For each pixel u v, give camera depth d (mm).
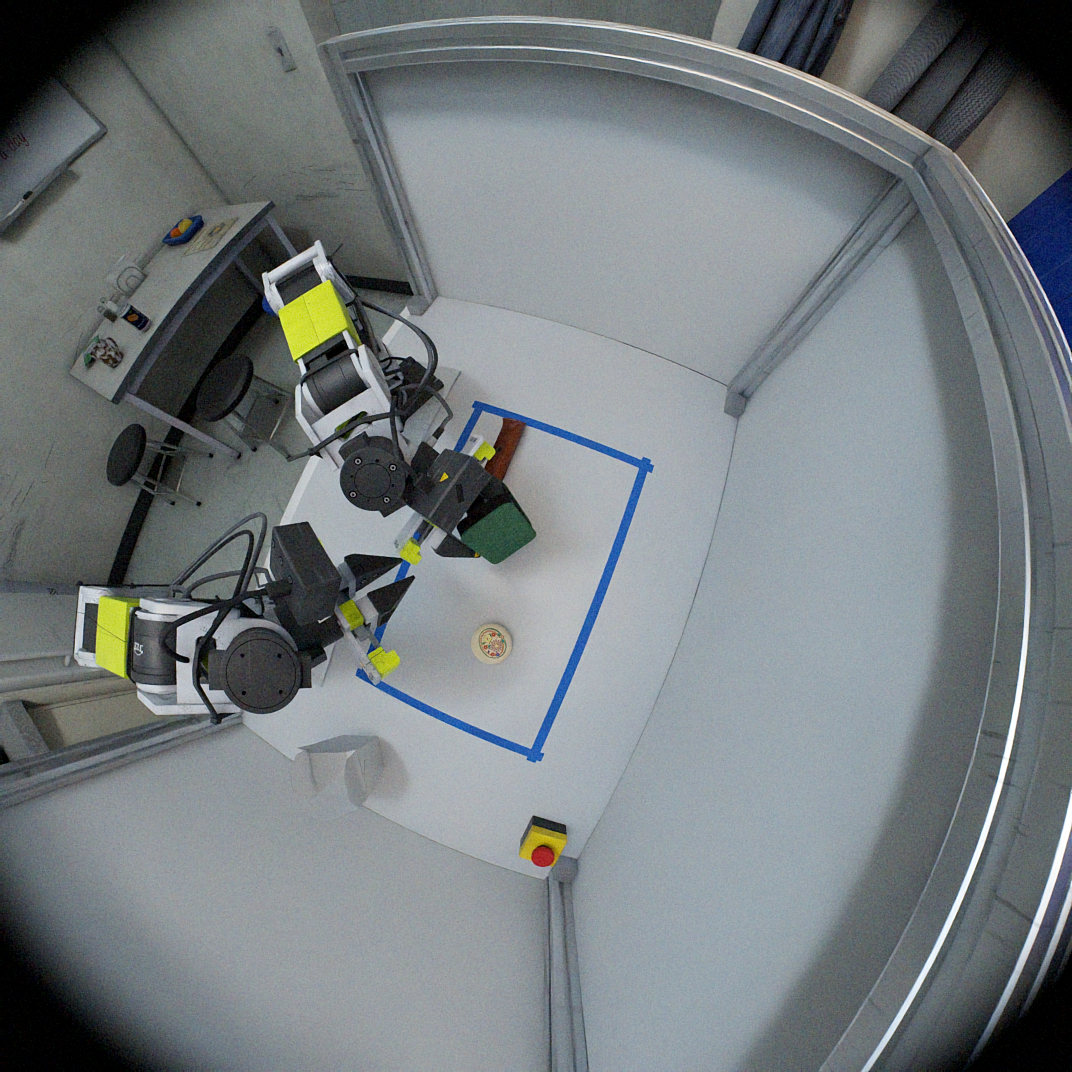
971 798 69
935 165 130
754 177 268
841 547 265
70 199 478
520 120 291
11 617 478
